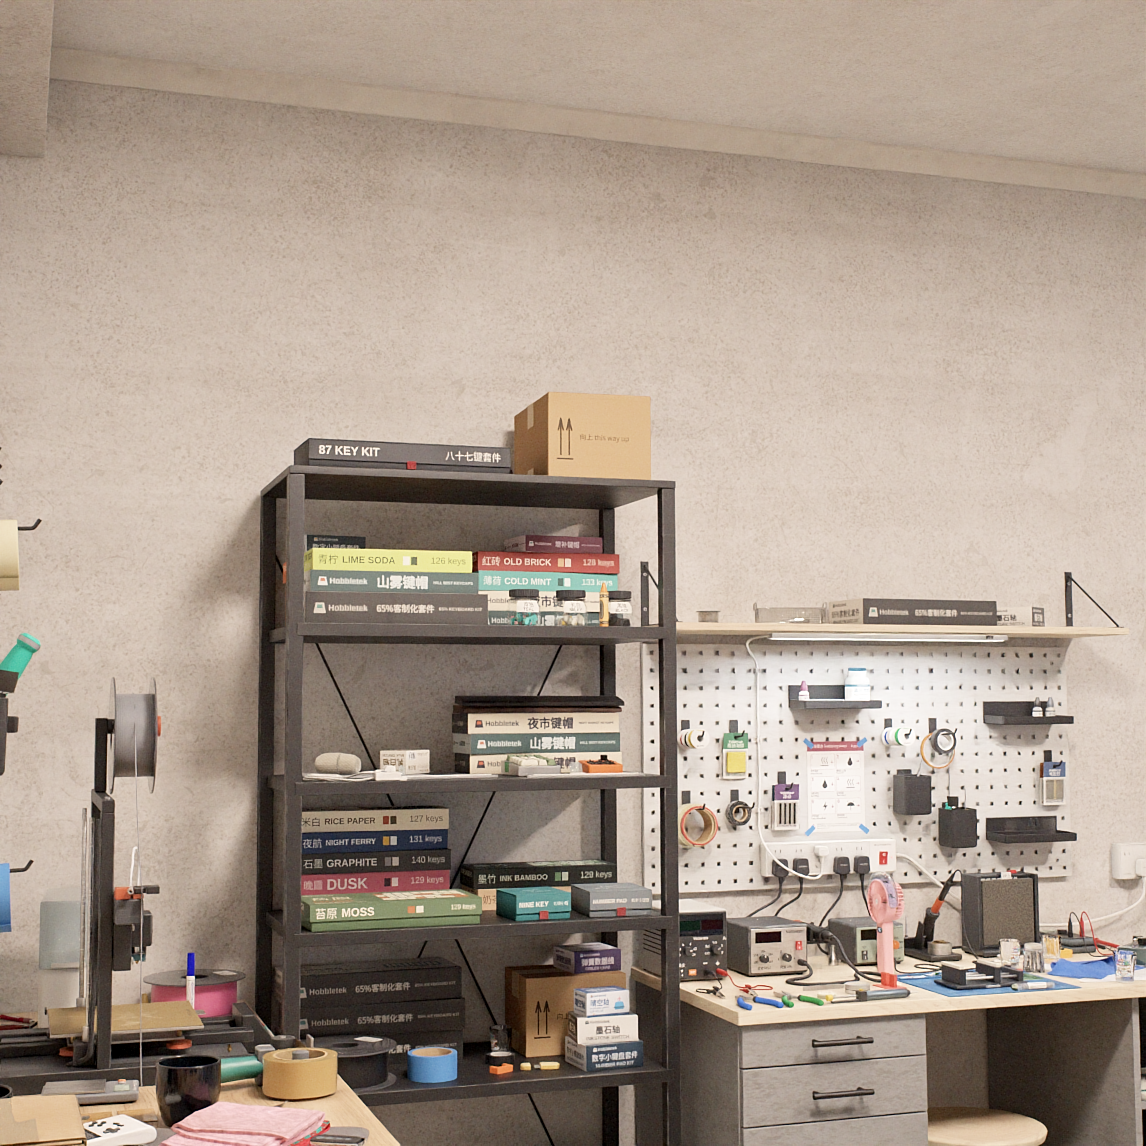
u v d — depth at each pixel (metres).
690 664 3.808
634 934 3.737
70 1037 2.630
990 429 4.135
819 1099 3.179
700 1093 3.353
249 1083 2.406
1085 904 4.116
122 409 3.470
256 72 3.565
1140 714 4.210
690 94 3.715
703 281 3.917
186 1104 2.138
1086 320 4.250
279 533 3.554
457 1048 3.408
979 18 3.309
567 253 3.813
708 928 3.522
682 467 3.863
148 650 3.449
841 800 3.902
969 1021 3.988
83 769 3.390
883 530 4.017
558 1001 3.454
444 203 3.729
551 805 3.699
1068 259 4.247
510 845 3.662
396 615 3.225
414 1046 3.378
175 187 3.541
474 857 3.634
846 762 3.913
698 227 3.923
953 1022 3.975
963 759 4.015
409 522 3.646
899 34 3.387
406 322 3.679
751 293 3.954
